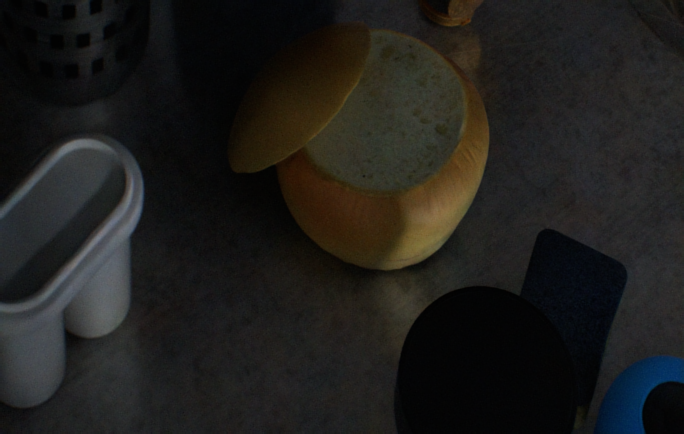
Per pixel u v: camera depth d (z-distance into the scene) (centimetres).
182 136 102.1
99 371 93.4
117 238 87.7
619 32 112.5
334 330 97.3
